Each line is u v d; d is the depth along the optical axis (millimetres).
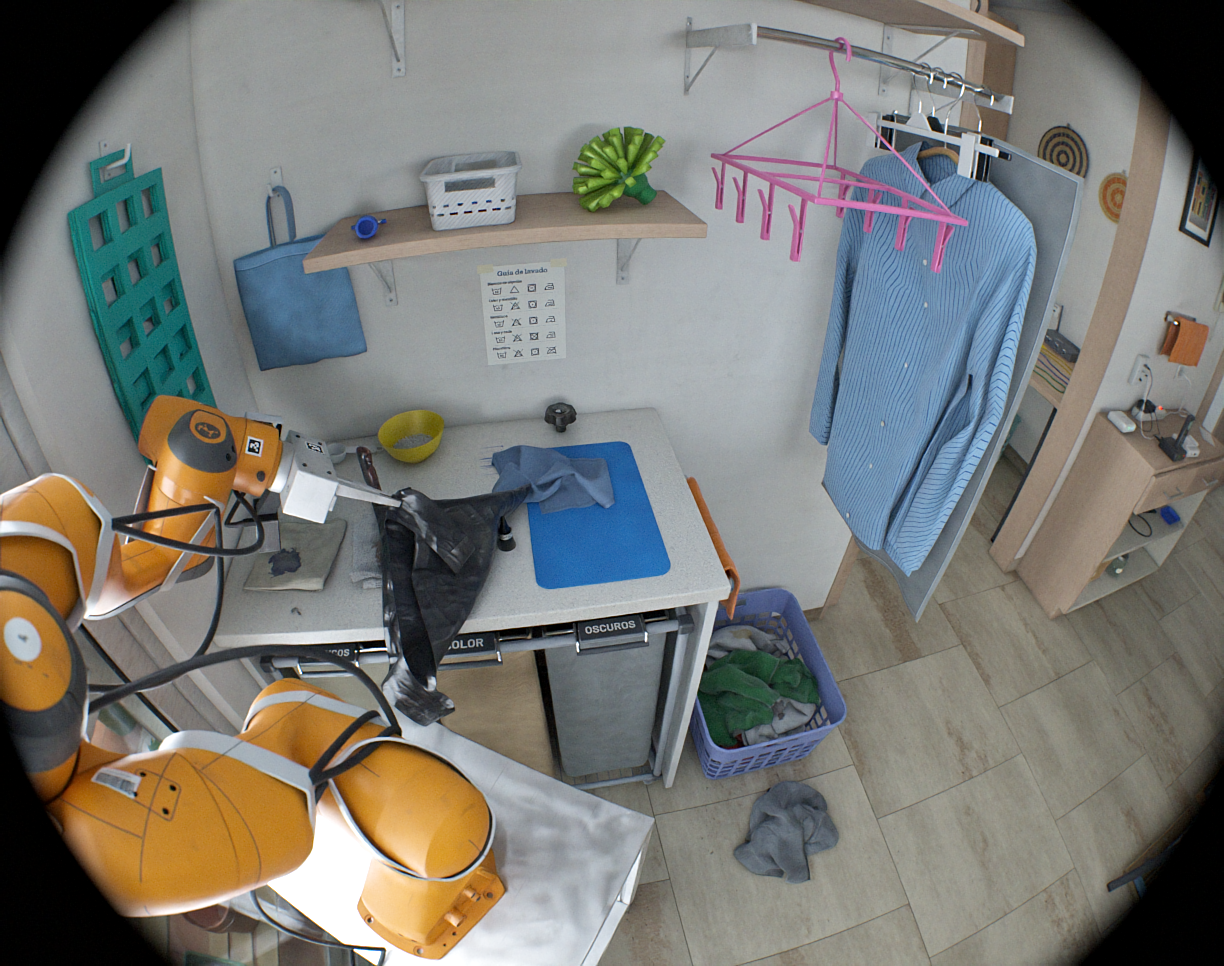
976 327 730
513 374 1129
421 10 652
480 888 618
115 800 191
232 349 917
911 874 1206
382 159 808
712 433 1318
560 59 760
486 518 839
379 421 1130
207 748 289
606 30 738
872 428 1047
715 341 1167
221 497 514
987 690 1657
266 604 799
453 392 1126
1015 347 647
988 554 2155
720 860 1296
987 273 662
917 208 788
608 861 676
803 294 1129
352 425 1121
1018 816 1281
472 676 1007
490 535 842
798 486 1481
